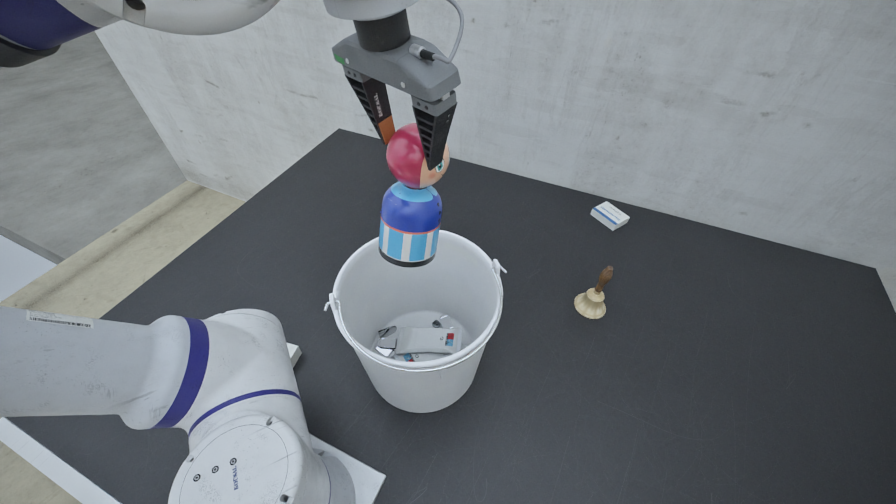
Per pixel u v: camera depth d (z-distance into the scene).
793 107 0.960
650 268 1.072
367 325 0.845
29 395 0.396
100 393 0.441
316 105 1.666
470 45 1.200
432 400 0.727
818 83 0.909
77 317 0.456
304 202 1.258
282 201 1.260
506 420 0.783
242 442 0.481
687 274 1.057
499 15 1.105
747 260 1.096
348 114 1.622
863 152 0.962
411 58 0.342
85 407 0.440
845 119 0.933
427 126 0.395
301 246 1.119
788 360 0.881
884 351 0.899
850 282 1.043
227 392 0.529
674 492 0.697
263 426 0.494
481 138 1.419
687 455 0.740
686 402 0.812
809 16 0.839
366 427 0.771
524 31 1.106
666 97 1.066
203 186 2.667
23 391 0.391
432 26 1.210
